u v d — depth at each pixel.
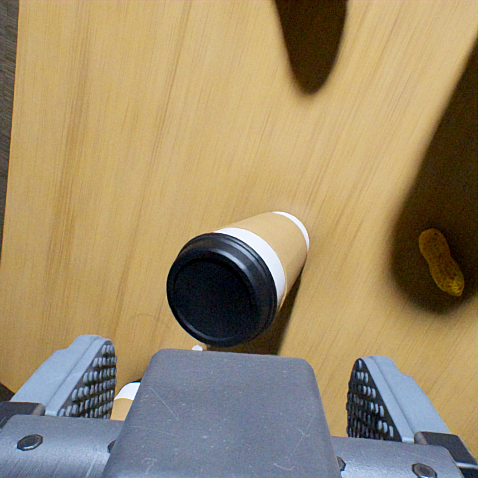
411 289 0.309
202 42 0.326
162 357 0.086
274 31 0.302
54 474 0.087
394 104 0.282
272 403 0.074
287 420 0.070
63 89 0.395
